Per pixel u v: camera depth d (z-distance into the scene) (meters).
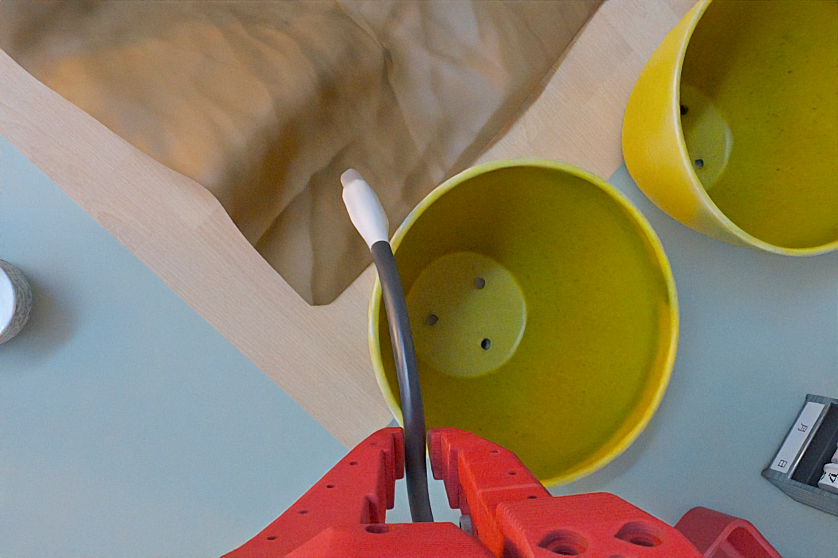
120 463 0.249
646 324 0.235
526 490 0.126
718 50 0.283
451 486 0.147
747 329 0.313
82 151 0.246
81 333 0.247
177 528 0.253
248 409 0.260
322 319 0.266
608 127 0.296
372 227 0.174
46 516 0.243
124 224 0.249
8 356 0.241
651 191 0.261
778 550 0.316
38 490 0.242
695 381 0.306
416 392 0.154
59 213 0.245
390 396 0.199
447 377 0.272
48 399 0.244
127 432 0.250
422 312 0.271
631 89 0.299
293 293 0.263
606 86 0.296
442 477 0.156
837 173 0.270
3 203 0.241
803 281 0.321
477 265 0.277
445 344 0.273
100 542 0.247
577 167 0.214
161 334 0.253
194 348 0.256
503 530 0.098
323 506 0.122
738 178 0.300
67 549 0.244
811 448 0.299
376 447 0.147
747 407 0.313
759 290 0.315
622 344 0.244
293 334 0.263
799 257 0.321
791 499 0.318
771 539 0.315
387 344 0.242
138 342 0.251
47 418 0.243
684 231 0.306
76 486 0.245
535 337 0.276
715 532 0.277
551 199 0.237
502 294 0.279
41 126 0.243
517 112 0.286
